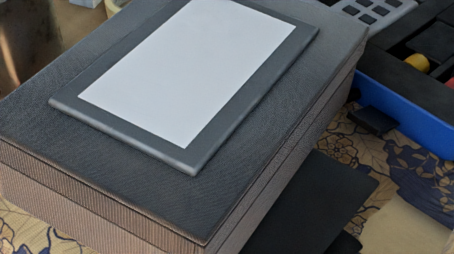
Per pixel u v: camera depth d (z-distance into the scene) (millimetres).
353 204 521
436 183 598
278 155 438
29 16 900
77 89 441
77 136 420
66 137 418
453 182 600
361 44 530
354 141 618
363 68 649
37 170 419
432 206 579
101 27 502
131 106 432
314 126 500
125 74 454
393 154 615
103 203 402
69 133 421
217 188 399
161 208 385
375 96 636
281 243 480
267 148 426
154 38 485
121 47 476
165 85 449
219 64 470
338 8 719
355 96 646
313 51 503
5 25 871
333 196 519
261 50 485
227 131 425
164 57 471
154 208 384
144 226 393
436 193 589
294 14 535
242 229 434
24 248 500
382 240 550
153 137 415
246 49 485
